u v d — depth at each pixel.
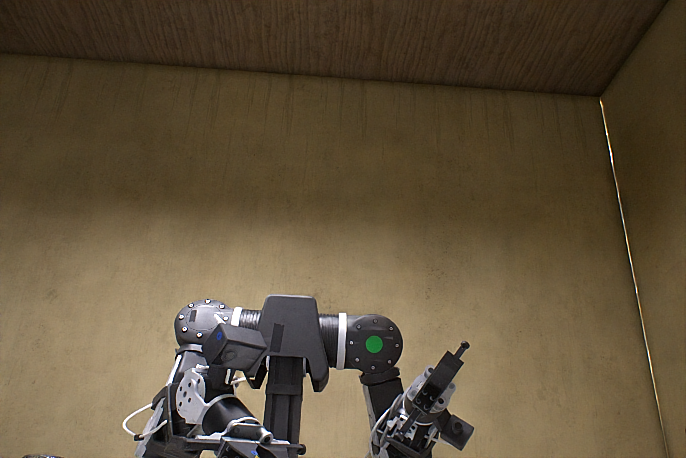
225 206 2.156
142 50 2.354
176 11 2.161
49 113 2.288
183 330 1.023
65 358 1.881
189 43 2.308
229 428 0.663
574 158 2.347
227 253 2.075
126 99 2.339
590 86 2.437
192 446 0.624
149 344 1.917
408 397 0.804
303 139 2.307
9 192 2.127
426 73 2.407
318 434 1.826
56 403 1.819
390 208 2.195
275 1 2.099
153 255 2.054
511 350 1.983
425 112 2.402
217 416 0.690
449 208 2.211
